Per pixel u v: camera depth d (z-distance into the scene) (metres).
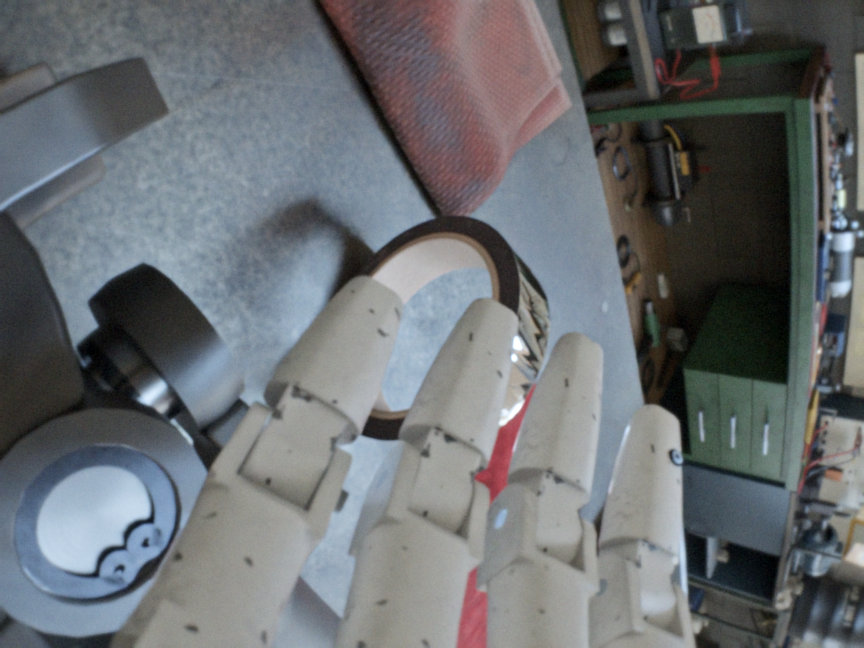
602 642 0.074
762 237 2.159
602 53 1.893
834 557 2.272
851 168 1.745
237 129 0.202
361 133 0.248
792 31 1.588
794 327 1.637
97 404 0.074
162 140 0.181
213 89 0.192
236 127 0.202
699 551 3.034
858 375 2.206
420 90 0.247
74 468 0.072
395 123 0.251
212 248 0.202
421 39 0.236
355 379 0.070
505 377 0.087
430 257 0.244
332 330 0.073
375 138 0.255
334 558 0.269
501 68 0.311
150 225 0.183
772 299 2.150
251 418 0.061
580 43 1.767
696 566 2.965
